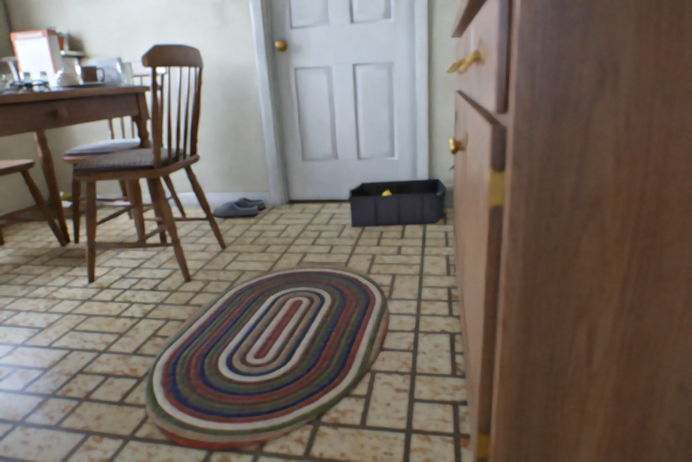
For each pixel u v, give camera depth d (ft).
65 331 4.813
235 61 8.434
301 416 3.370
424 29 7.625
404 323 4.597
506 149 1.769
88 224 5.771
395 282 5.514
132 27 8.580
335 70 8.429
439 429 3.195
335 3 8.052
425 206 7.487
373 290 5.290
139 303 5.362
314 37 8.306
